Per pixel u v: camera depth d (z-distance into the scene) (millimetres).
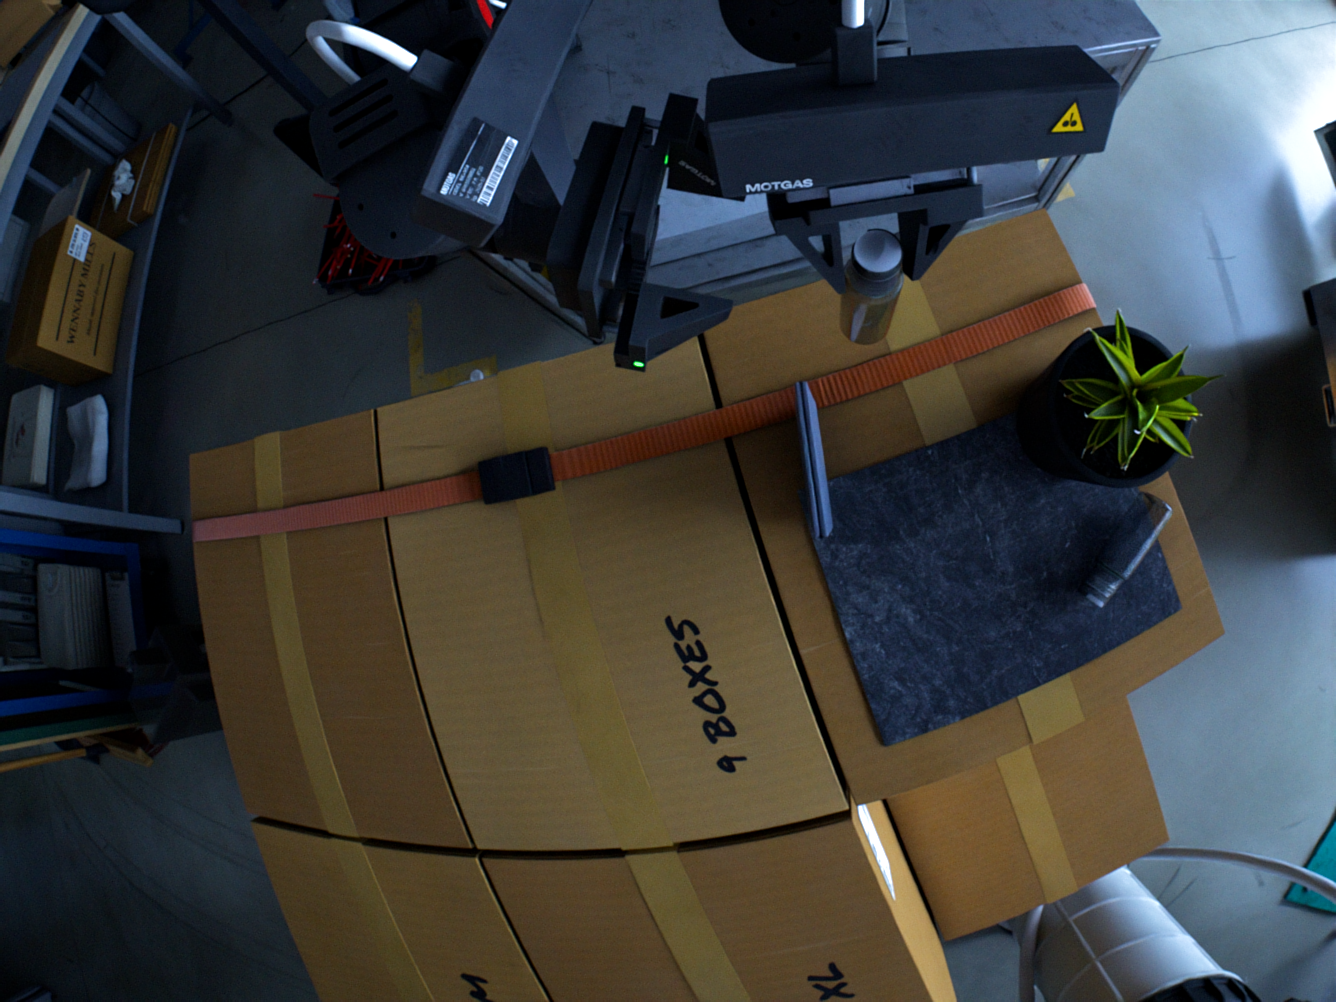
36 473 750
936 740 344
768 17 203
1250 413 1110
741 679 373
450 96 154
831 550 418
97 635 607
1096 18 710
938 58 169
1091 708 345
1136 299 1253
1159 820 459
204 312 1284
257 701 313
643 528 428
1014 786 516
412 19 234
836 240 290
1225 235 1316
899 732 348
